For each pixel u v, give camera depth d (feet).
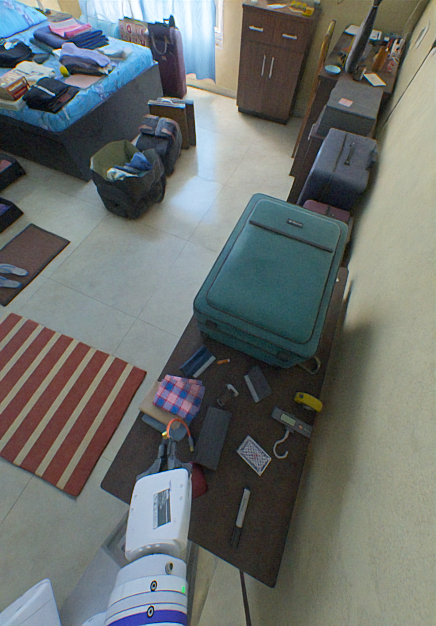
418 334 1.452
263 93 7.779
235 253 1.960
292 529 1.915
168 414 2.054
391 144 3.708
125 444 1.997
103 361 4.532
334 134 4.039
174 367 2.295
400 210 2.417
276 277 1.882
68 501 3.622
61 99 5.396
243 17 6.455
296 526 1.877
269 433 2.084
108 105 6.349
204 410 2.140
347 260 3.439
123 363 4.534
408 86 4.171
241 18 7.167
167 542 0.941
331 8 6.303
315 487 1.845
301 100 8.306
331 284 1.912
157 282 5.389
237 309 1.740
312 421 2.142
